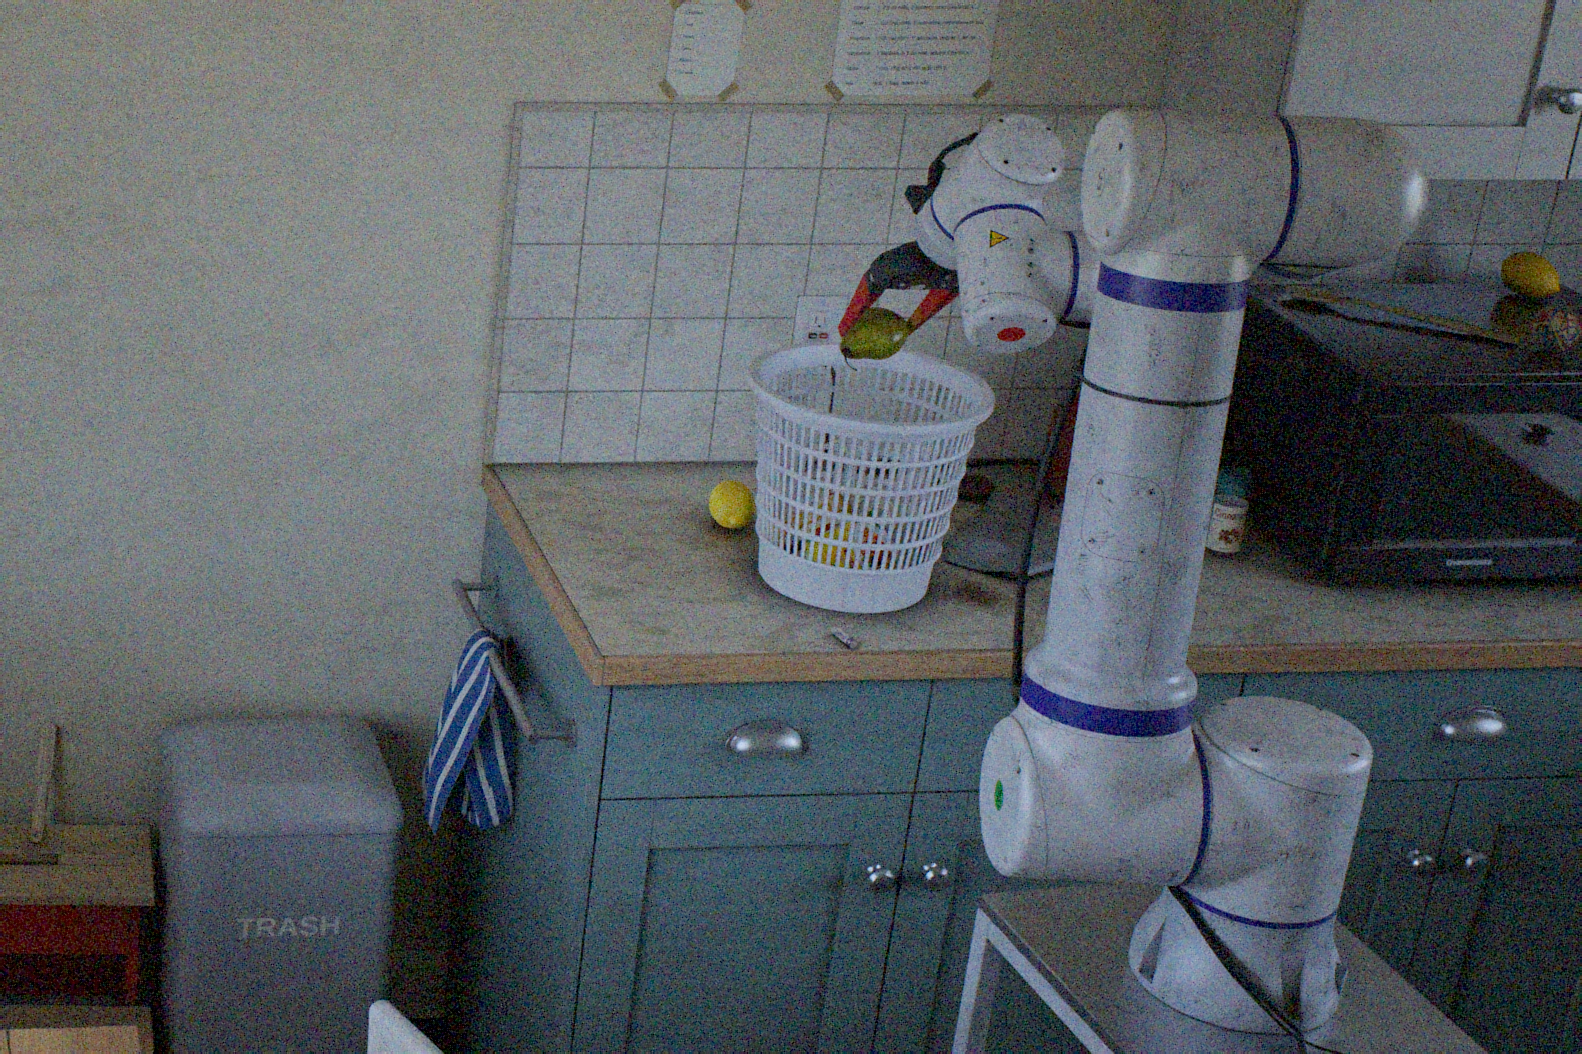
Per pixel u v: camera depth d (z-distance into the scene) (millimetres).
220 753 3727
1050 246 2987
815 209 3707
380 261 3673
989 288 2973
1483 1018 3635
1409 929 3553
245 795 3632
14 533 3773
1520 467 3467
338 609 3874
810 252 3731
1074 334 3824
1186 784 2570
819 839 3399
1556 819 3509
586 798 3338
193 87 3550
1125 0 3641
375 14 3537
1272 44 3408
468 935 3975
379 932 3698
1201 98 3588
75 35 3506
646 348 3761
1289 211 2395
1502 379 3418
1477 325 3607
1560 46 3388
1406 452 3440
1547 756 3469
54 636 3842
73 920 3766
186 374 3707
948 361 3459
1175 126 2410
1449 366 3451
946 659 3292
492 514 3801
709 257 3718
